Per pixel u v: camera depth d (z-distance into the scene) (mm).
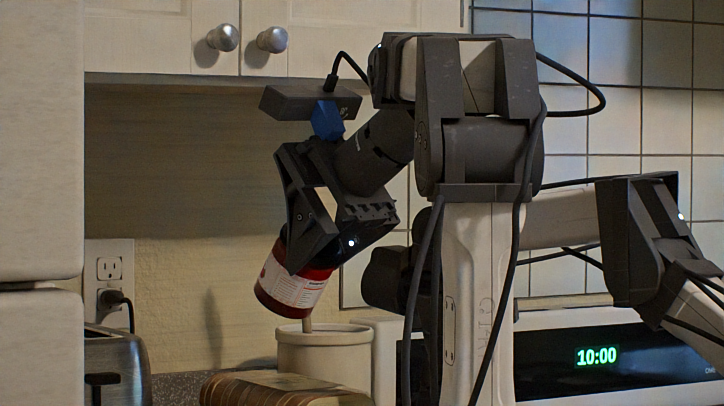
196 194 2111
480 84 1296
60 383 1240
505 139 1245
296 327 2114
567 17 2422
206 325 2126
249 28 1780
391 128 1534
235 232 2144
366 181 1567
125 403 1676
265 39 1759
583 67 2442
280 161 1583
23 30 1213
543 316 2304
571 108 2433
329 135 1603
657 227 1595
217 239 2130
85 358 1656
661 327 1554
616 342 2378
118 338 1709
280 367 2048
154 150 2077
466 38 1297
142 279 2074
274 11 1796
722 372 1504
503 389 1249
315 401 1795
